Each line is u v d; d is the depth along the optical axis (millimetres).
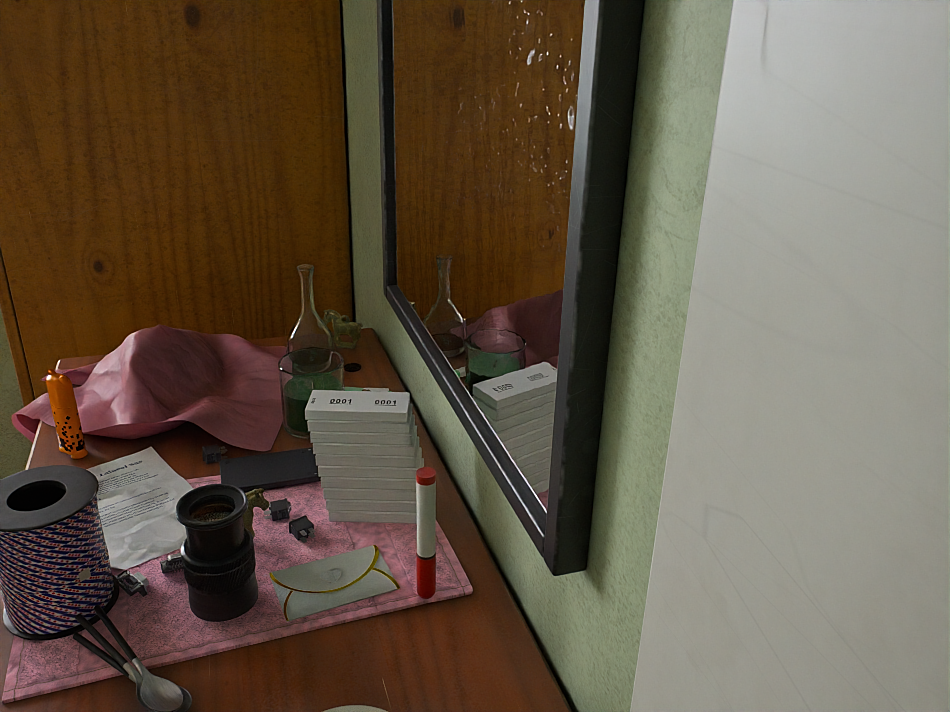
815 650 101
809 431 98
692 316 120
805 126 93
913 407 83
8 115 1253
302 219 1456
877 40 82
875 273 85
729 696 121
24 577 689
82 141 1298
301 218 1455
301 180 1428
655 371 491
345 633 737
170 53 1285
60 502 698
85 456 985
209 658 707
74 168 1310
